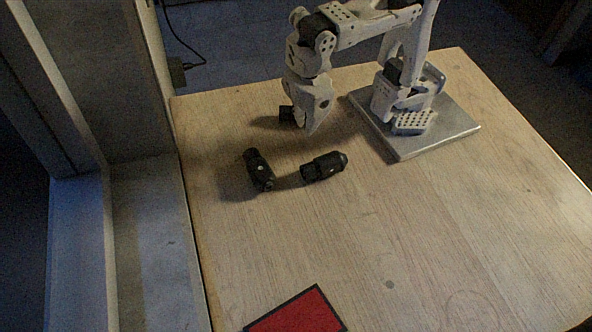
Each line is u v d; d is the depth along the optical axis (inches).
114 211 22.43
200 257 21.90
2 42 15.30
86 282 18.38
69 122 19.05
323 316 19.77
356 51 90.97
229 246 22.34
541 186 25.90
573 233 23.91
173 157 24.91
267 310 20.33
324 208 24.12
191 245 21.42
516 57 92.39
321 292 20.57
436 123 28.00
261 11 98.76
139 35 18.47
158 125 23.03
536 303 21.23
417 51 21.60
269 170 24.07
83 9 16.82
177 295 19.79
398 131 26.94
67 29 17.25
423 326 20.23
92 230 19.95
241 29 93.91
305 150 26.77
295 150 26.73
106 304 17.83
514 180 26.09
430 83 26.24
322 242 22.76
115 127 22.17
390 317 20.42
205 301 20.05
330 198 24.57
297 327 19.40
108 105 20.91
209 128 27.55
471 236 23.45
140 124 22.56
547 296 21.49
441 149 27.40
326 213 23.92
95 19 17.29
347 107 29.43
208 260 21.79
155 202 22.91
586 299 21.50
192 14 96.59
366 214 24.01
